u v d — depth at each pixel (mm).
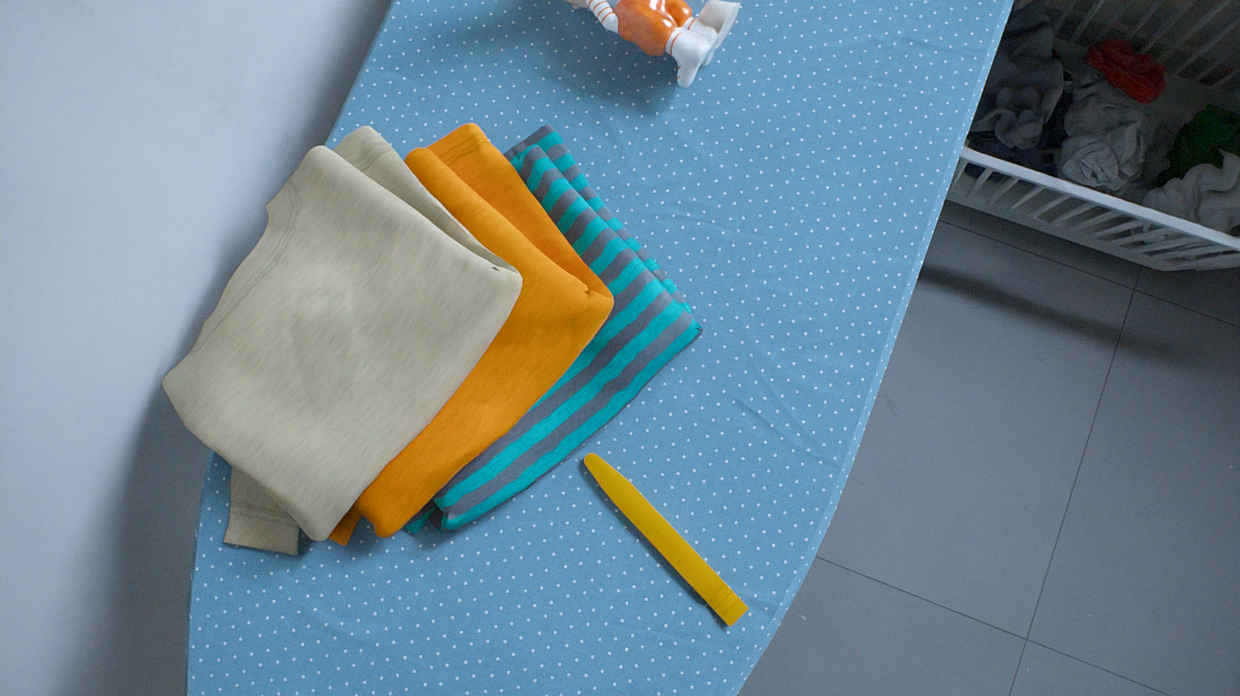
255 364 489
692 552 481
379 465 465
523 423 490
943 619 1317
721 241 513
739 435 494
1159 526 1332
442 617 482
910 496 1348
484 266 473
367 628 482
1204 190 1277
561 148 515
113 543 549
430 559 488
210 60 471
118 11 398
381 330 483
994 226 1415
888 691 1302
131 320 486
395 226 493
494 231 492
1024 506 1341
